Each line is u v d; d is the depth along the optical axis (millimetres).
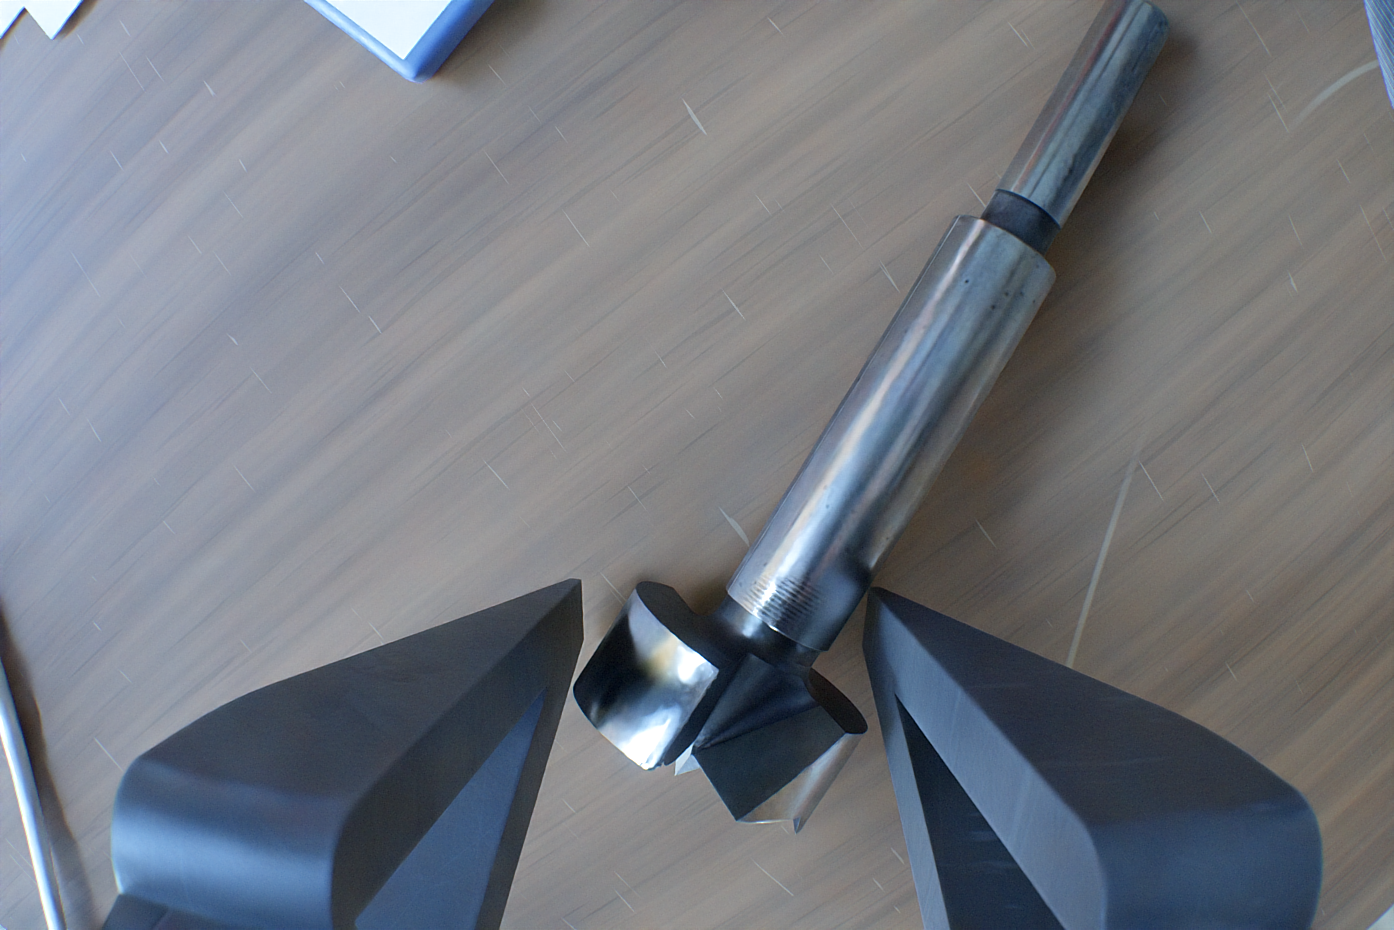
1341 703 165
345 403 139
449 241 135
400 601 146
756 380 143
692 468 145
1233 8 137
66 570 140
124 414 136
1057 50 136
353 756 79
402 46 122
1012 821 85
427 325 138
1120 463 150
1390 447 154
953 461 148
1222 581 156
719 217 138
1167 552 154
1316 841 67
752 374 143
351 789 73
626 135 134
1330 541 157
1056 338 145
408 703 92
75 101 126
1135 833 69
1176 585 156
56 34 122
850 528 126
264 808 69
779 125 136
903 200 139
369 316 137
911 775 119
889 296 142
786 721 130
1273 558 156
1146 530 153
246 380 137
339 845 68
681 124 135
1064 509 151
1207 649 159
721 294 140
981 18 135
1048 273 127
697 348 141
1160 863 67
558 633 131
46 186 128
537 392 141
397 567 144
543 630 123
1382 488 156
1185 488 152
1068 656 156
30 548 139
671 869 159
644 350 141
